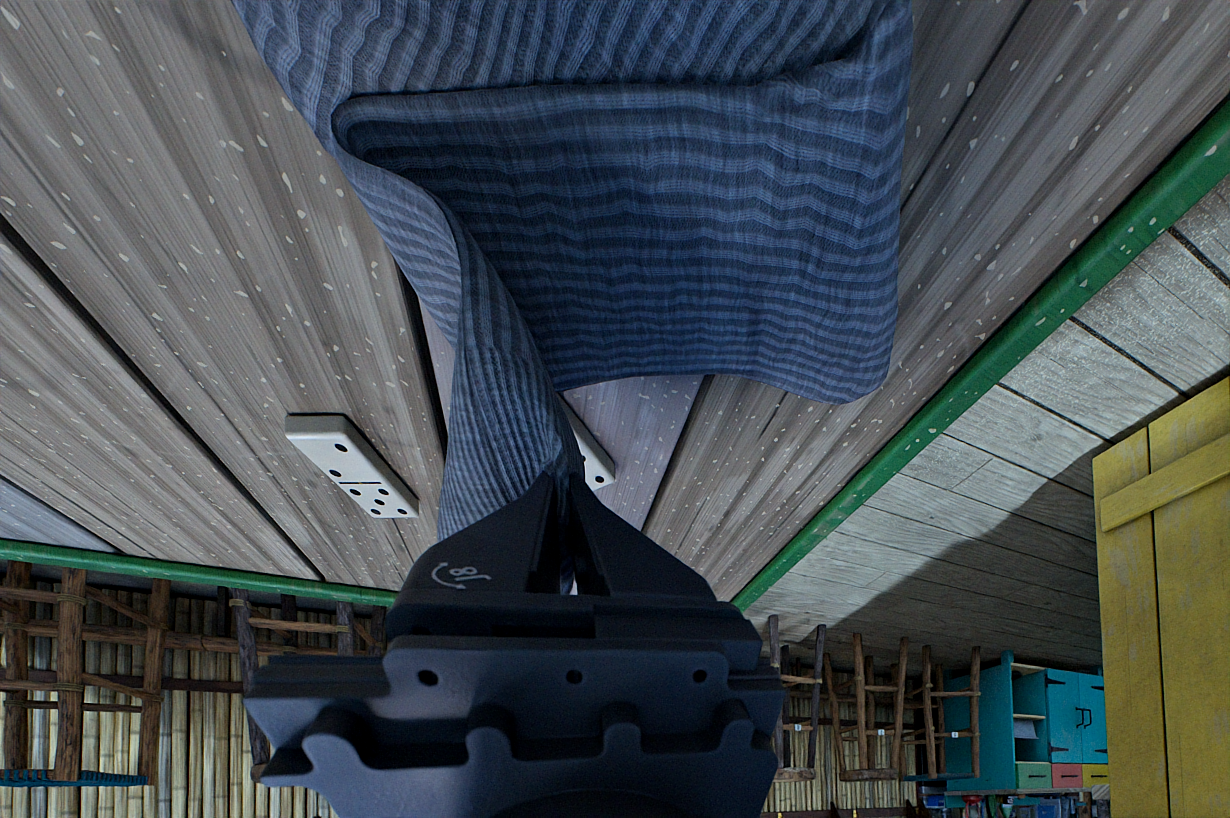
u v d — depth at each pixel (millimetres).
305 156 108
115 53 92
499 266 123
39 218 118
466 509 124
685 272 125
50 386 163
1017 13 90
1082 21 92
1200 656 977
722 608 76
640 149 101
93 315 141
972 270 135
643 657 64
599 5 85
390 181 94
